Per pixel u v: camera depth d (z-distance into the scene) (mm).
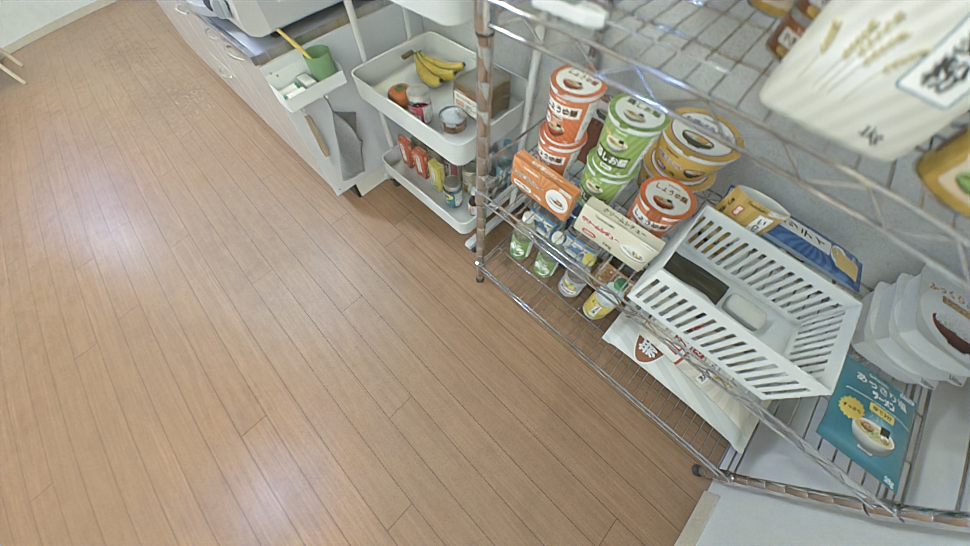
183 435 881
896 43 169
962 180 182
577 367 964
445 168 1094
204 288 1109
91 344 1011
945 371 401
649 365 789
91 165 1434
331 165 1081
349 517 791
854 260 510
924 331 393
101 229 1245
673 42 551
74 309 1073
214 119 1564
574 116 511
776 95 234
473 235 1082
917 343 408
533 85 711
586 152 663
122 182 1372
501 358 981
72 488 806
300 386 948
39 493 795
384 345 1005
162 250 1189
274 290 1101
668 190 524
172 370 971
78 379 954
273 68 760
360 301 1078
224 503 802
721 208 511
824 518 510
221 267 1149
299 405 922
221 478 830
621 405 910
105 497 800
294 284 1112
